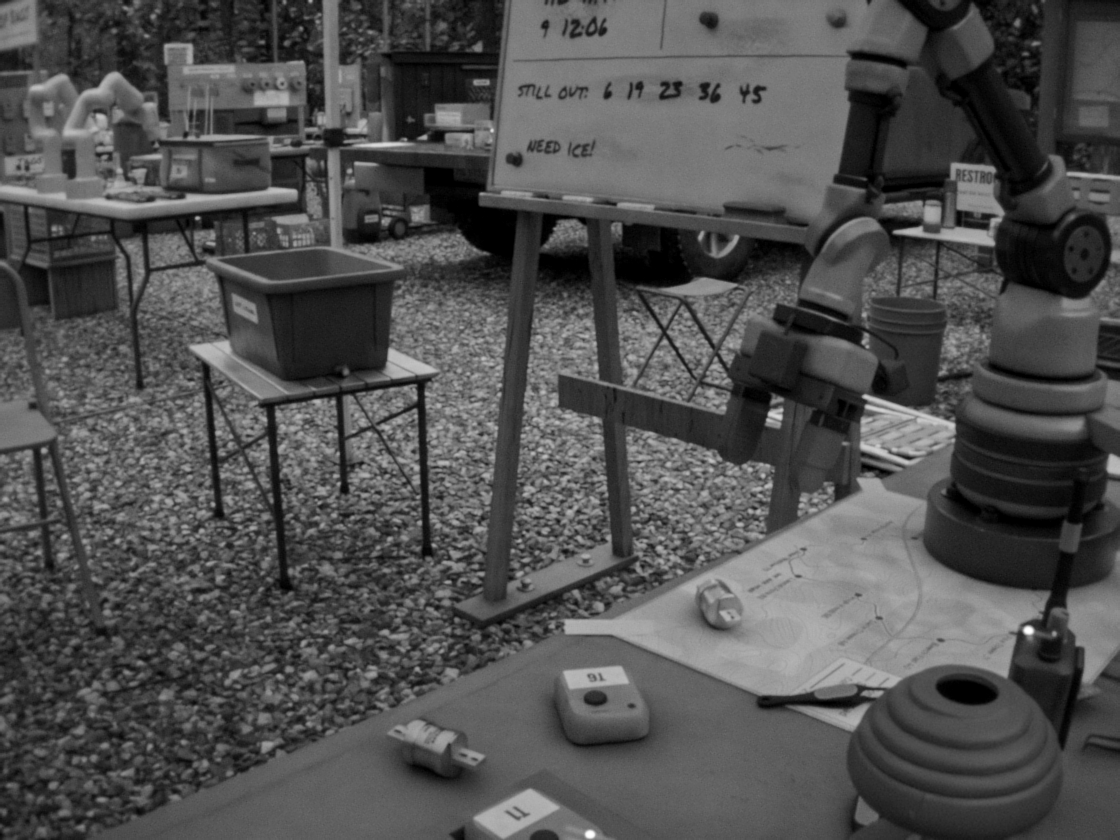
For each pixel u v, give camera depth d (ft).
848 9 5.906
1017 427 2.976
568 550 9.444
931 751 1.478
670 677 2.580
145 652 7.524
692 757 2.260
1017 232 2.982
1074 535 1.931
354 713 6.928
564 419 13.092
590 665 2.635
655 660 2.659
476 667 7.528
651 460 11.710
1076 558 2.964
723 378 14.919
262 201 14.410
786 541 3.349
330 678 7.299
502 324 18.214
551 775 2.077
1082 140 21.943
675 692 2.514
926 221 18.496
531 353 16.220
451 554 9.308
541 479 11.093
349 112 40.554
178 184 14.764
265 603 8.372
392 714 2.411
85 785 6.028
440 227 30.454
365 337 8.738
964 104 2.742
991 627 2.786
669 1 6.752
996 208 22.968
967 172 23.262
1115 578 3.051
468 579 8.822
